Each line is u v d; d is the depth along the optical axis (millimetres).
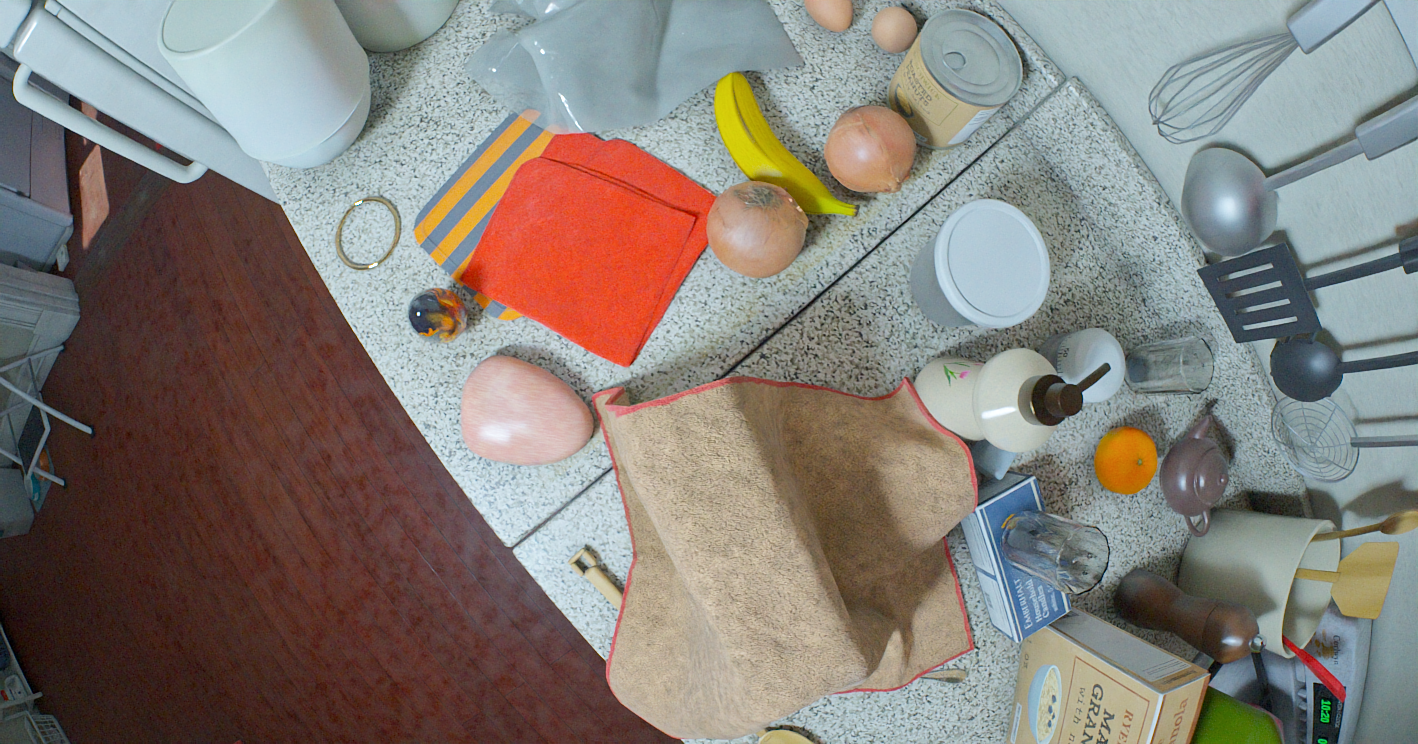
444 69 489
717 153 480
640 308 458
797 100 485
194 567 1315
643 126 482
